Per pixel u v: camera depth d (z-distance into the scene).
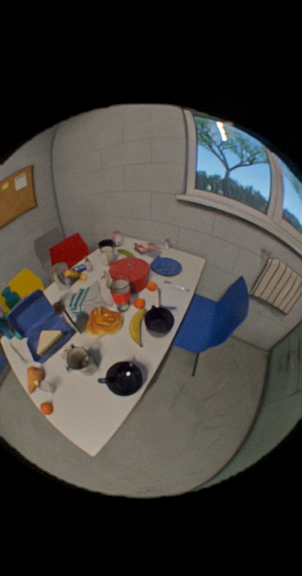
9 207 0.665
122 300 0.530
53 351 0.435
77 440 0.245
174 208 0.780
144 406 0.888
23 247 1.111
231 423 0.679
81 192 0.985
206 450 0.537
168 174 0.615
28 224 1.032
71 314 0.564
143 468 0.462
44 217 1.179
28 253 1.209
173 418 0.808
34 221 1.085
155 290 0.663
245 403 0.778
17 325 0.419
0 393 0.649
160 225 0.924
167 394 0.950
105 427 0.298
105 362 0.453
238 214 0.550
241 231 0.641
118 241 0.949
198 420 0.770
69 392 0.367
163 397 0.935
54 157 0.662
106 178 0.796
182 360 1.143
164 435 0.708
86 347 0.488
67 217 1.320
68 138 0.423
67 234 1.548
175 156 0.493
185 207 0.738
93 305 0.622
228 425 0.673
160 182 0.682
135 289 0.647
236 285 0.716
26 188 0.711
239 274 0.838
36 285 0.892
